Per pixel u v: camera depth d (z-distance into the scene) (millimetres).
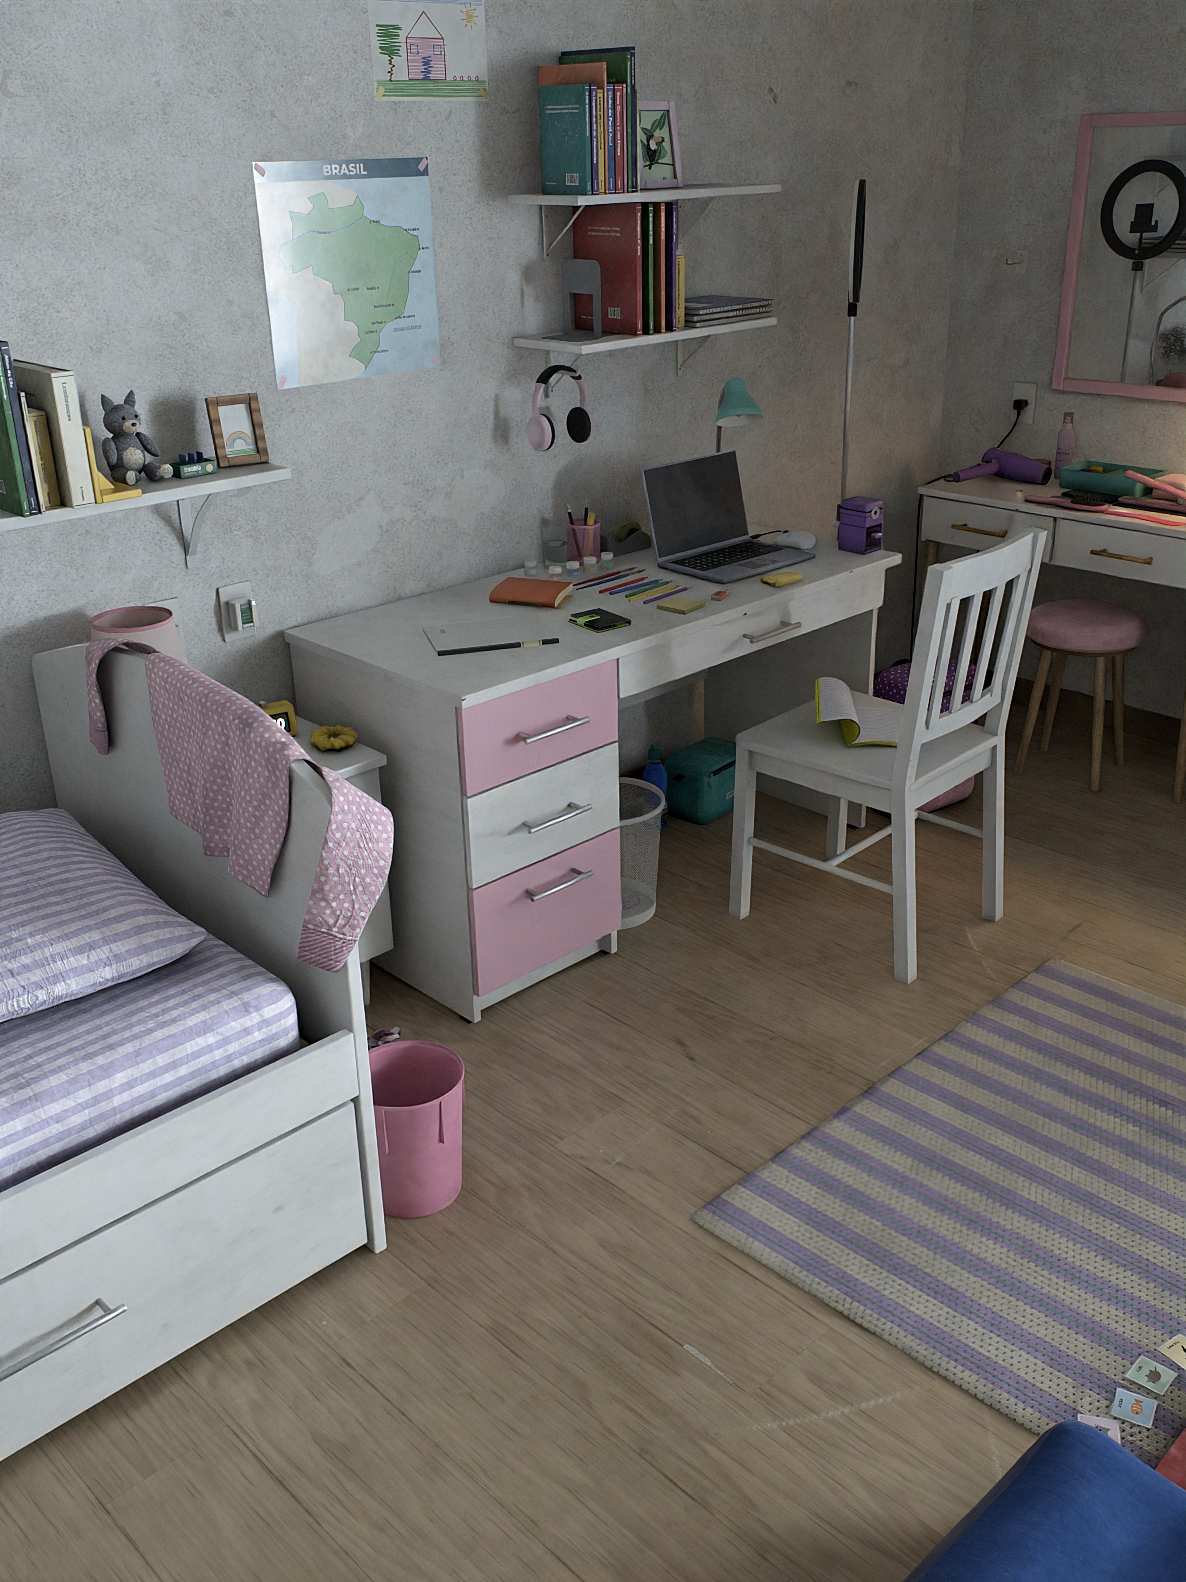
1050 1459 1830
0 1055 2112
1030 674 4715
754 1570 1926
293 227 2957
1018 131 4233
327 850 2152
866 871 3714
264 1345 2298
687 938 3423
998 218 4350
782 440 4173
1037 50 4129
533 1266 2443
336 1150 2352
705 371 3882
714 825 3979
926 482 4717
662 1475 2062
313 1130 2306
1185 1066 2915
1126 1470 1815
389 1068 2629
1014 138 4247
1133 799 4077
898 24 4029
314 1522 2006
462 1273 2432
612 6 3352
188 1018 2192
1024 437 4491
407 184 3110
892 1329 2293
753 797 3391
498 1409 2173
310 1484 2062
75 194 2652
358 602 3317
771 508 4222
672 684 4065
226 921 2520
